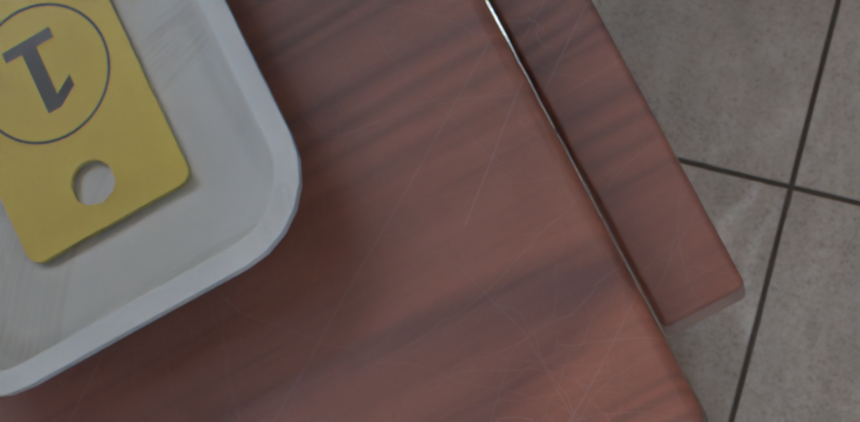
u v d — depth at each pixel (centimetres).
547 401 57.3
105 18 58.0
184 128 58.0
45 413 57.5
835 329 158.1
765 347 158.1
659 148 61.2
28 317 57.5
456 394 57.4
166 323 57.7
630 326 57.5
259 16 58.6
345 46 58.4
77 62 57.9
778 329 158.2
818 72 160.2
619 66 61.5
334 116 58.2
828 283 158.5
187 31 58.2
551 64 61.5
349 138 58.2
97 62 57.8
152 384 57.5
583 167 61.2
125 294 57.5
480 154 58.1
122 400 57.5
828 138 159.6
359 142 58.1
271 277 57.8
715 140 159.7
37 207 57.5
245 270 54.7
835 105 159.8
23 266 57.6
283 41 58.5
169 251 57.6
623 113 61.4
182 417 57.4
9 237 57.7
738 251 158.8
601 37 61.6
